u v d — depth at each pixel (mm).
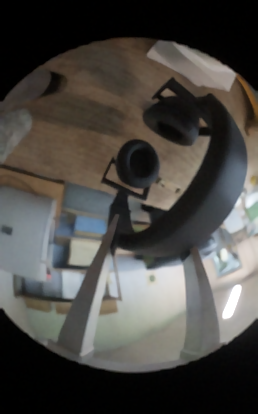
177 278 2465
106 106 158
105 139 215
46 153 199
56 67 50
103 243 70
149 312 1549
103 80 112
